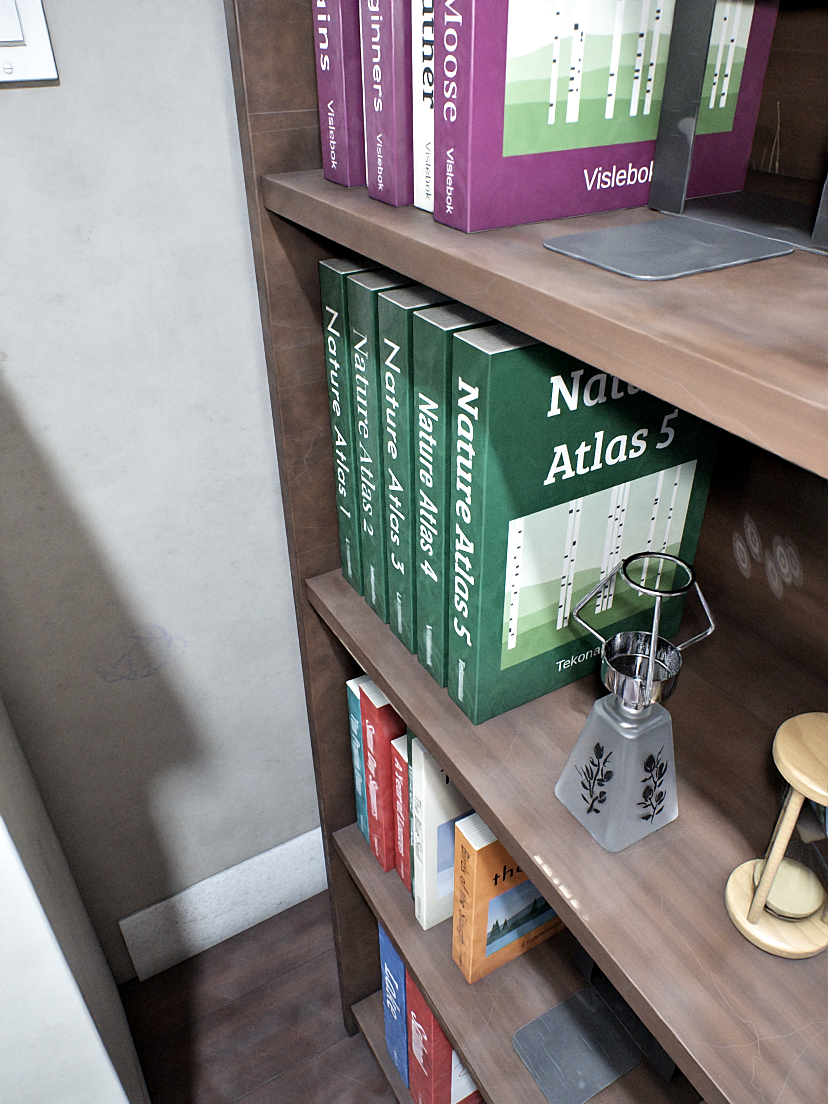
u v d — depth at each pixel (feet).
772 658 2.053
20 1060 2.187
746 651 2.076
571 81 1.273
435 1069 2.931
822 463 0.779
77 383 2.545
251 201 1.804
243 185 2.510
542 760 1.790
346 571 2.317
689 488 1.848
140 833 3.593
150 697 3.265
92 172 2.292
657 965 1.412
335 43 1.506
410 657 2.071
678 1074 2.301
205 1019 3.864
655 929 1.466
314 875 4.306
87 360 2.527
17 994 2.063
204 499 2.961
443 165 1.312
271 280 1.882
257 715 3.604
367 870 2.852
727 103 1.445
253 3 1.599
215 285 2.613
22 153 2.189
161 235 2.461
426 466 1.705
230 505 3.027
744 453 1.994
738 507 2.060
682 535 1.922
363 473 2.005
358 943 3.431
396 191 1.462
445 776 2.306
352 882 3.196
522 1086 2.285
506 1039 2.388
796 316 0.970
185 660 3.264
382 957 3.071
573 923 1.513
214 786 3.681
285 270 1.887
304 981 4.008
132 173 2.343
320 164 1.811
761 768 1.765
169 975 4.039
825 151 1.607
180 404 2.744
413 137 1.416
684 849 1.601
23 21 2.045
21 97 2.130
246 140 1.728
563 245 1.229
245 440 2.930
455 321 1.518
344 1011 3.711
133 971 4.011
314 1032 3.811
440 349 1.519
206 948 4.147
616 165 1.390
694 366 0.880
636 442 1.682
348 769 2.856
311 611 2.423
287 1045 3.765
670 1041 1.335
